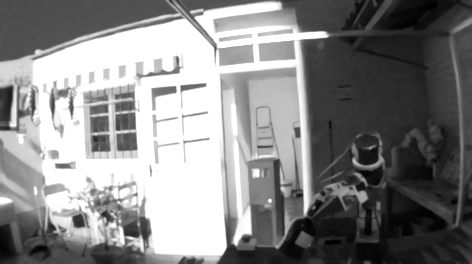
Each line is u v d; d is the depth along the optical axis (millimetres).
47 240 2987
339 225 2613
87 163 3257
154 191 2868
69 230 3366
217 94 1043
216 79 1041
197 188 2843
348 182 573
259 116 5681
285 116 5567
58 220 3415
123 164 3133
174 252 2852
